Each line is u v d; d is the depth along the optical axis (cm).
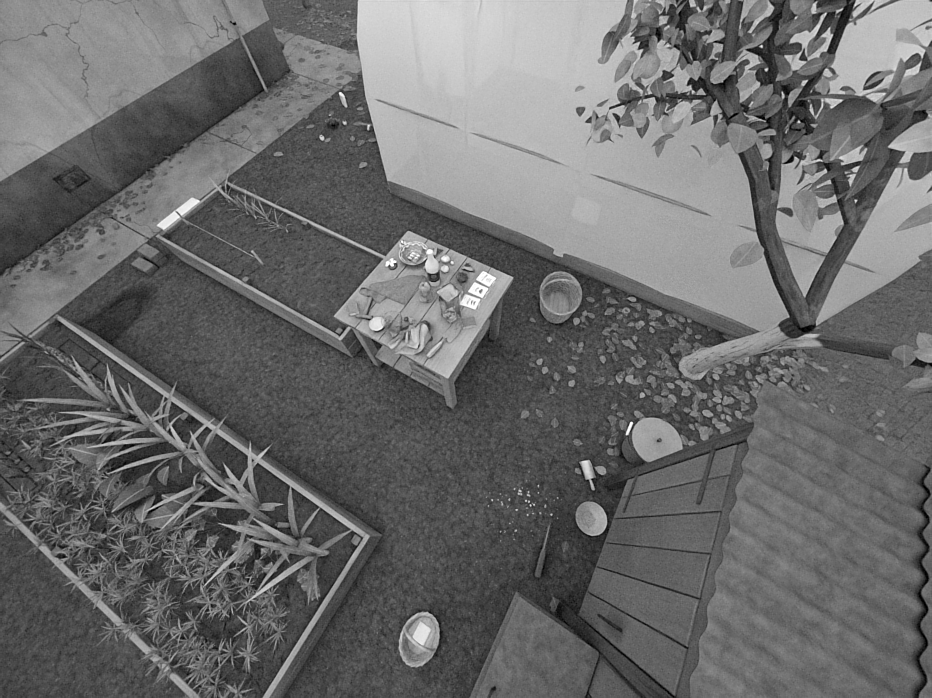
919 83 48.3
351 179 384.2
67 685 201.2
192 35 376.5
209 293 320.2
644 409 266.6
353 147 408.1
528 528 232.6
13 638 211.1
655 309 305.3
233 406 272.7
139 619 174.5
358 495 243.1
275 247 307.6
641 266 285.0
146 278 328.9
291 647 185.7
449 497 241.7
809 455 101.5
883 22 161.2
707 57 132.5
